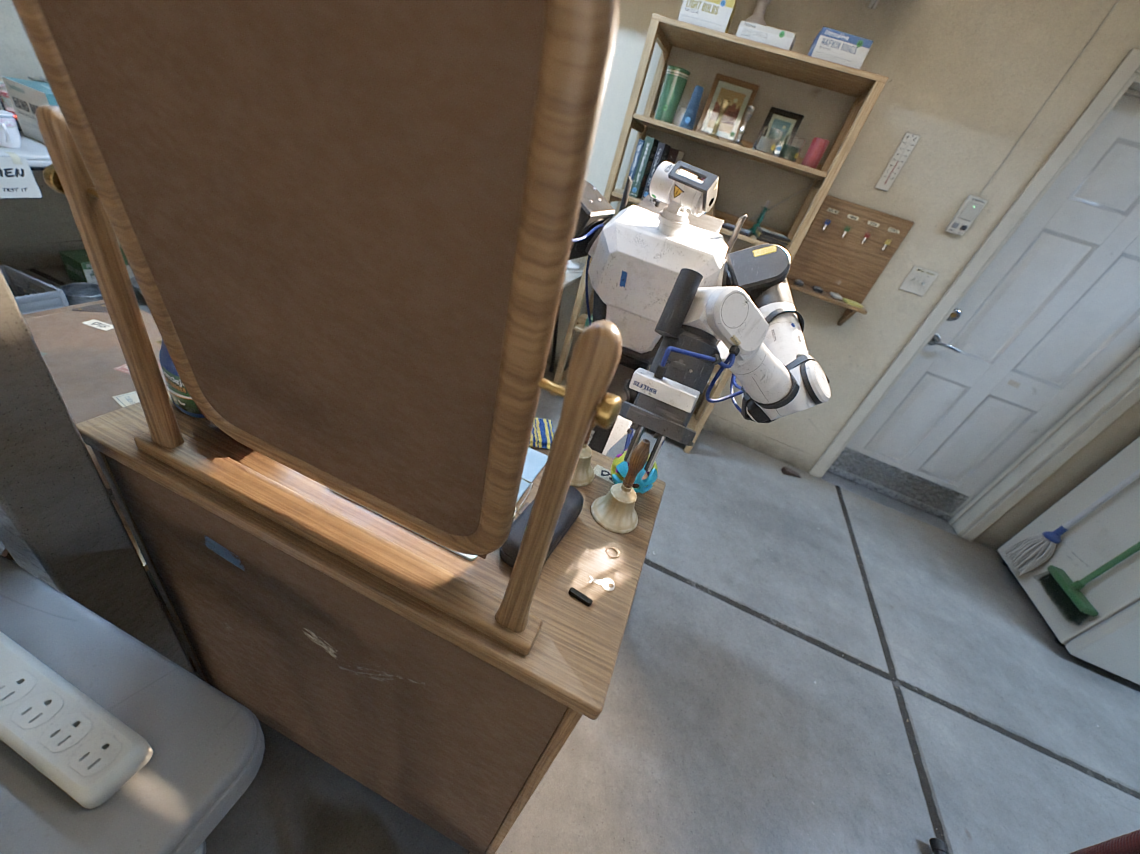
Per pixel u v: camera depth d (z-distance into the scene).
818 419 2.558
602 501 0.711
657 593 1.667
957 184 1.889
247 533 0.573
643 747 1.222
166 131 0.328
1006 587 2.295
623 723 1.259
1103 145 1.770
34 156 1.646
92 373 0.896
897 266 2.093
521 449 0.377
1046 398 2.229
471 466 0.416
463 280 0.304
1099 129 1.754
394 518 0.520
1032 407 2.268
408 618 0.516
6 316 0.449
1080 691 1.832
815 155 1.848
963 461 2.503
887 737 1.438
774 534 2.144
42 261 2.342
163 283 0.435
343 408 0.440
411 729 0.701
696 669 1.455
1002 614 2.106
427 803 0.857
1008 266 2.042
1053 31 1.609
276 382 0.458
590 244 0.948
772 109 1.919
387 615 0.547
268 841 0.897
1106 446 2.145
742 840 1.109
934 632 1.887
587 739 1.202
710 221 1.002
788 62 1.685
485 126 0.243
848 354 2.343
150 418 0.551
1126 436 2.099
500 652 0.493
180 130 0.322
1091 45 1.595
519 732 0.574
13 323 0.455
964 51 1.705
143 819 0.396
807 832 1.160
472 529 0.476
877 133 1.899
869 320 2.237
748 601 1.754
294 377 0.441
